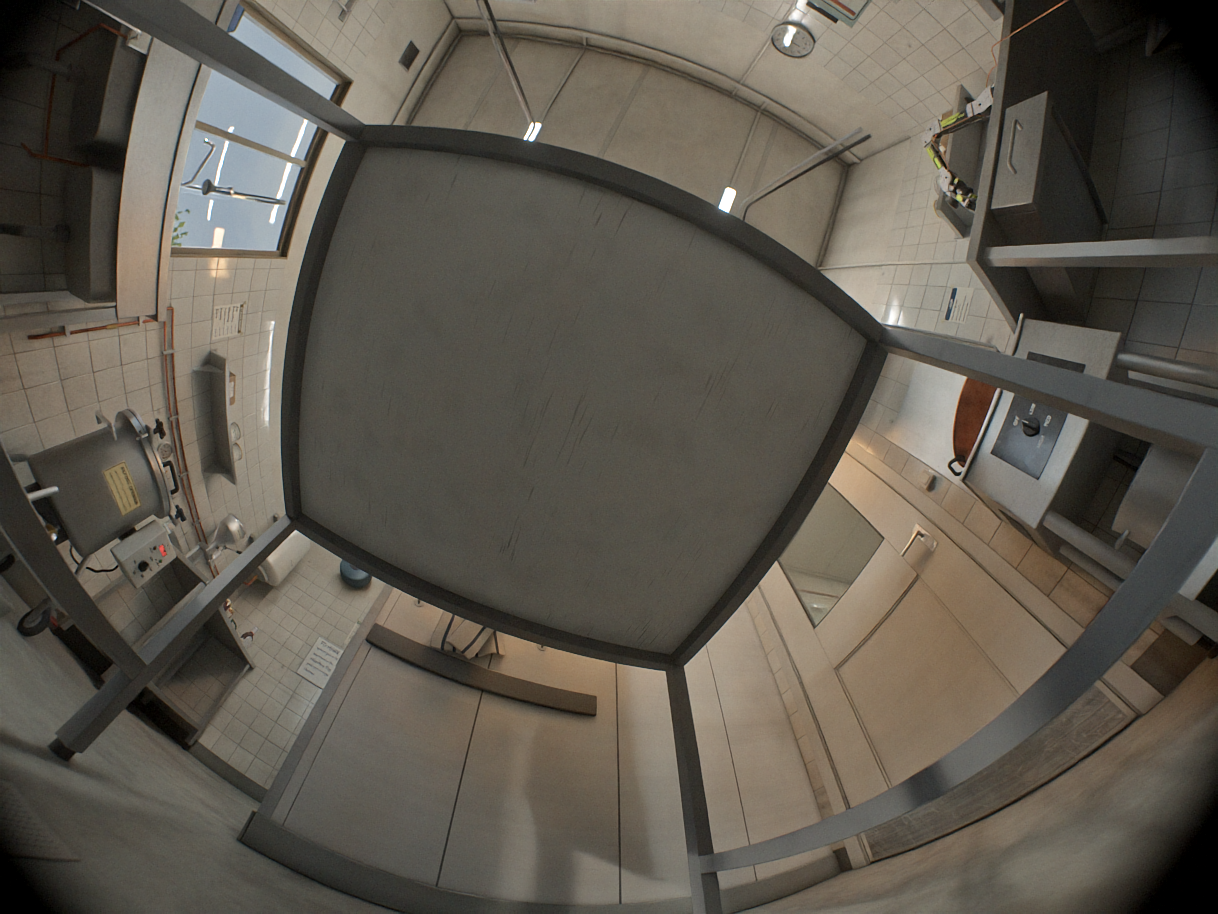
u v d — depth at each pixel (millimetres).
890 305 1449
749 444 709
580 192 534
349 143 418
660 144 2003
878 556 1210
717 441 708
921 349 441
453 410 693
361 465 744
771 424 692
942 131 526
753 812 733
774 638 1659
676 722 741
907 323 1304
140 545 502
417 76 1482
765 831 648
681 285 598
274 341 1776
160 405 880
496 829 561
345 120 350
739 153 1981
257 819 260
